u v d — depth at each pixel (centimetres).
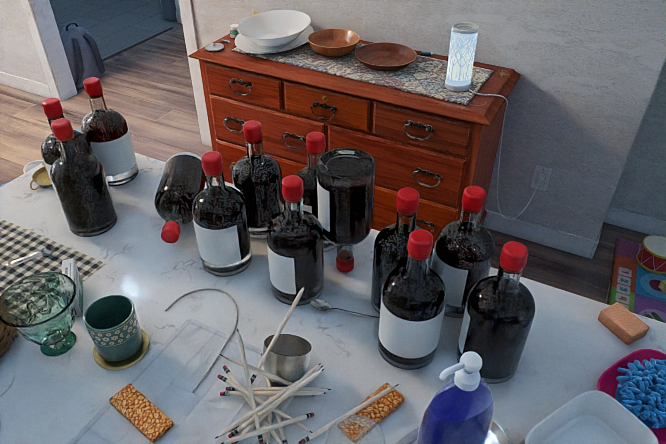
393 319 94.6
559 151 240.8
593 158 235.6
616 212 276.8
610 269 256.0
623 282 248.3
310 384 98.9
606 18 204.5
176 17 507.9
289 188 99.6
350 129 228.0
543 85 228.5
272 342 94.2
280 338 100.8
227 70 239.8
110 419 93.4
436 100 205.6
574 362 102.7
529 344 106.0
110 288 117.4
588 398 91.5
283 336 100.9
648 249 250.3
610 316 107.6
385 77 220.2
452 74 207.0
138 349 102.9
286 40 236.9
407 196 96.8
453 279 104.7
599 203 245.4
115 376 100.2
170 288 117.4
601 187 241.0
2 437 90.9
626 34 204.4
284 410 94.8
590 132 230.2
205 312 112.2
